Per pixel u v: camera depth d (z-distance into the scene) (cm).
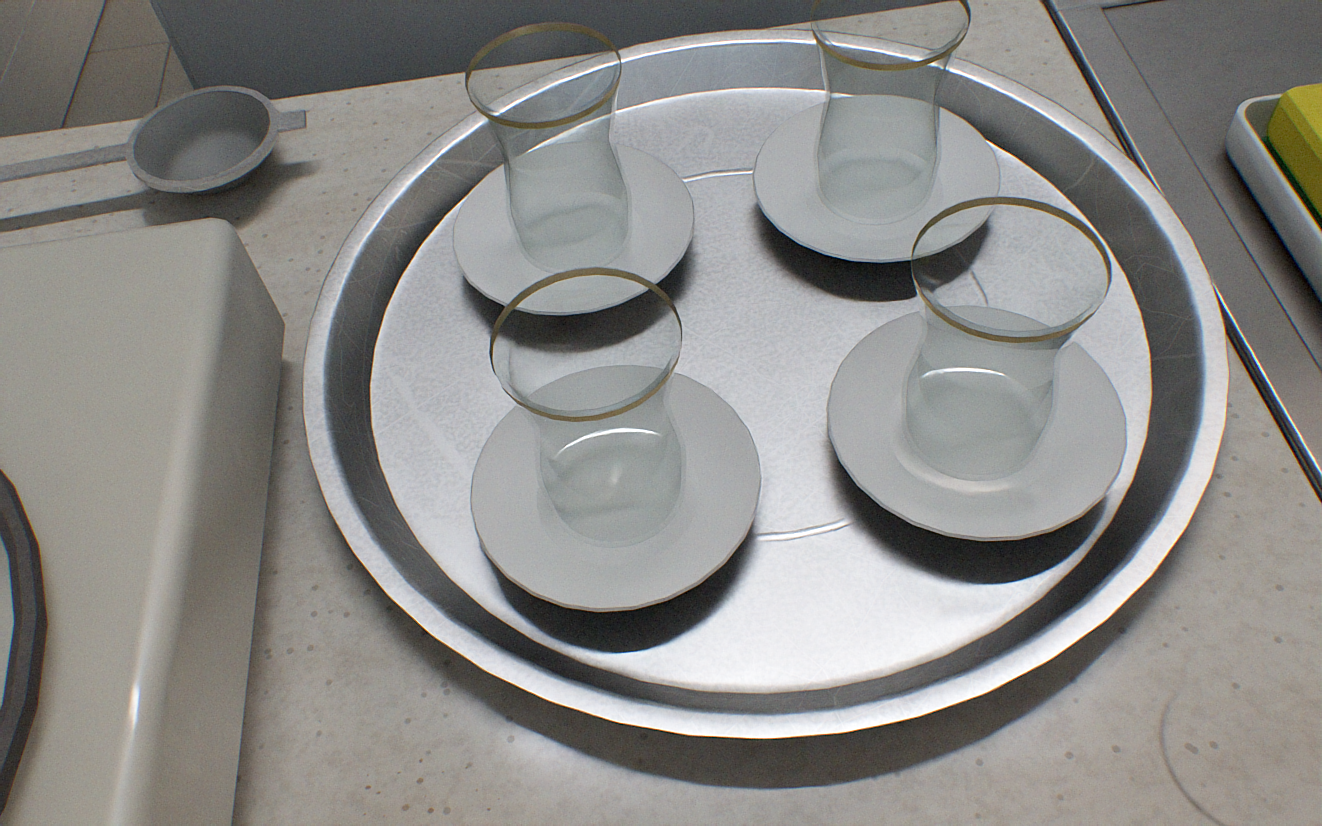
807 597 37.2
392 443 42.4
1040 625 34.4
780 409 41.8
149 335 36.6
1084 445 38.4
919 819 32.8
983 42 53.7
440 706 36.2
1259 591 36.1
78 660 29.8
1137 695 34.5
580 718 35.5
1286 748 33.2
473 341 45.1
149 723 28.9
